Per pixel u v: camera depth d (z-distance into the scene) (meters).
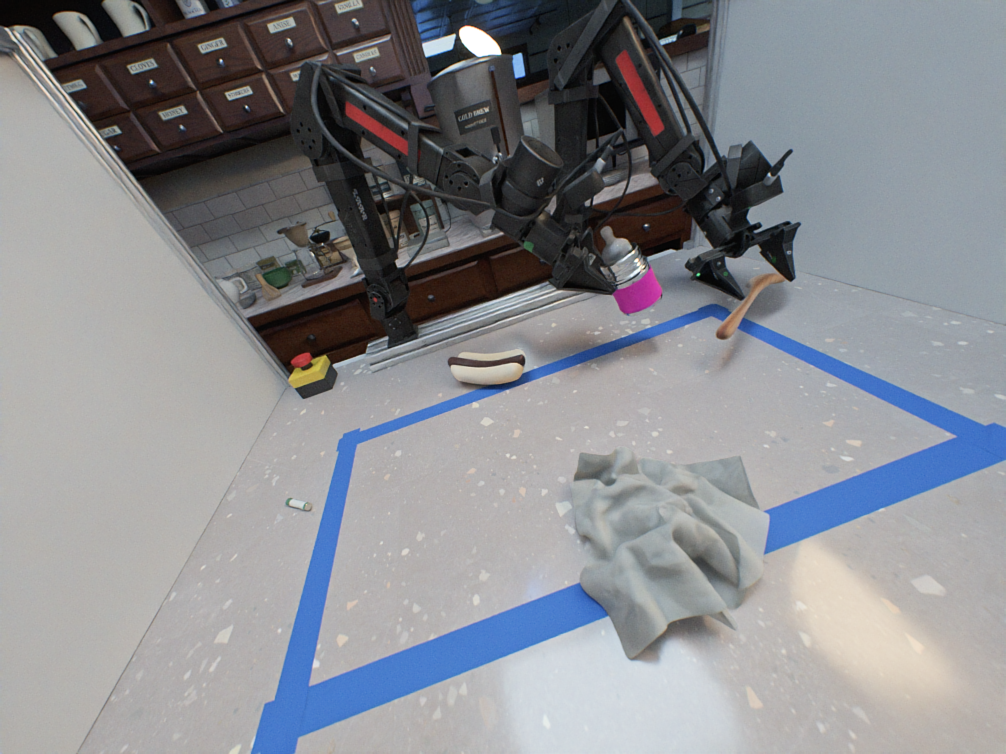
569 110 0.536
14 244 0.368
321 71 0.395
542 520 0.352
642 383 0.481
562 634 0.269
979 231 0.397
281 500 0.476
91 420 0.381
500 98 1.123
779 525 0.292
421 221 1.453
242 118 1.154
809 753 0.195
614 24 0.451
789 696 0.214
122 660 0.337
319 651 0.305
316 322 1.265
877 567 0.253
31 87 0.444
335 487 0.469
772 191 0.440
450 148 0.423
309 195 1.557
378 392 0.649
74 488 0.347
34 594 0.296
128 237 0.508
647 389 0.469
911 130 0.422
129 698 0.314
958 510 0.269
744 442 0.365
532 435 0.454
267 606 0.352
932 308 0.455
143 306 0.493
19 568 0.292
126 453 0.405
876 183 0.471
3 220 0.366
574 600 0.286
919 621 0.225
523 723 0.234
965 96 0.374
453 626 0.294
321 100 0.437
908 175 0.438
